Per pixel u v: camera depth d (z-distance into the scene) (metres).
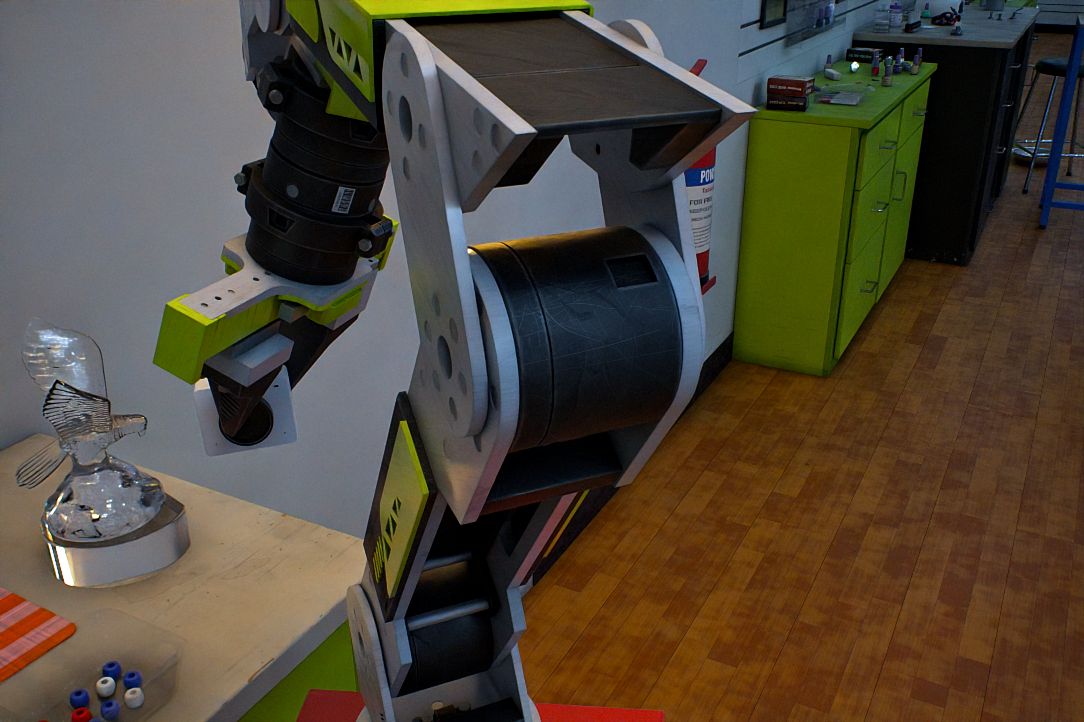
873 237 3.396
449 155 0.249
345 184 0.474
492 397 0.258
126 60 1.056
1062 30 11.421
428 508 0.332
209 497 0.928
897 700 1.939
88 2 1.003
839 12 3.818
